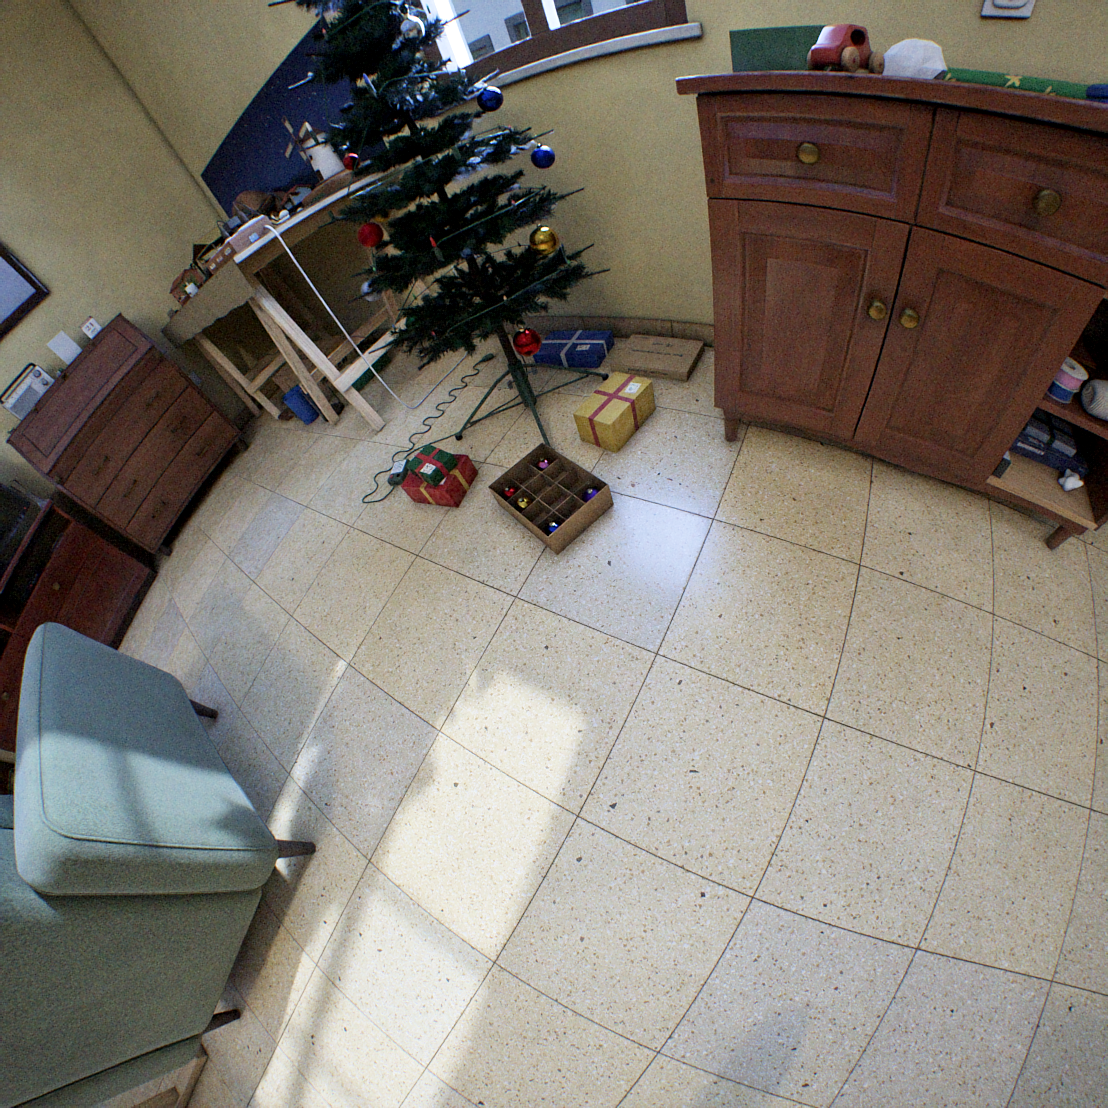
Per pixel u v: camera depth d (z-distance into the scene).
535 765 0.711
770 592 0.757
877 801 0.531
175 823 0.407
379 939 0.591
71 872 0.221
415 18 0.261
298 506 1.310
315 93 0.648
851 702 0.621
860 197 0.342
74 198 0.623
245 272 0.825
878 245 0.387
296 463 1.478
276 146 0.850
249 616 1.110
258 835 0.548
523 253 0.950
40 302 0.711
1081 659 0.481
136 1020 0.255
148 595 1.447
